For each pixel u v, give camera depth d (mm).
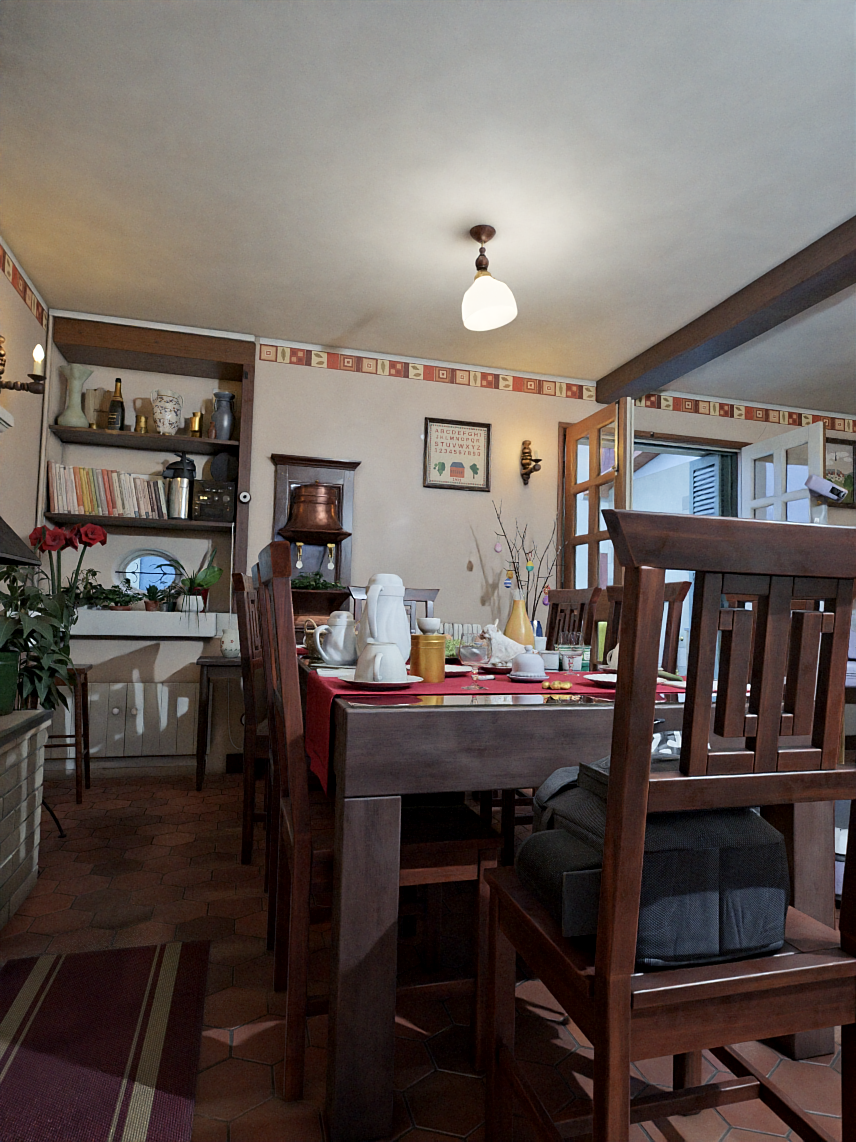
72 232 2933
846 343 3886
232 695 3883
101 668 3703
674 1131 1247
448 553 4276
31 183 2597
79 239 2987
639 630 813
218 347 3940
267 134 2295
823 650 915
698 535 816
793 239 2844
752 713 889
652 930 895
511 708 1316
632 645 815
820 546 861
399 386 4240
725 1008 887
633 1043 849
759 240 2858
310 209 2719
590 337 3894
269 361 4028
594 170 2437
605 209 2668
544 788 1163
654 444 4877
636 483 8578
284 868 1679
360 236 2906
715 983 878
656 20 1820
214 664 3486
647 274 3164
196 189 2608
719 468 5075
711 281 3214
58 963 1763
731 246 2909
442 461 4289
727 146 2296
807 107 2113
